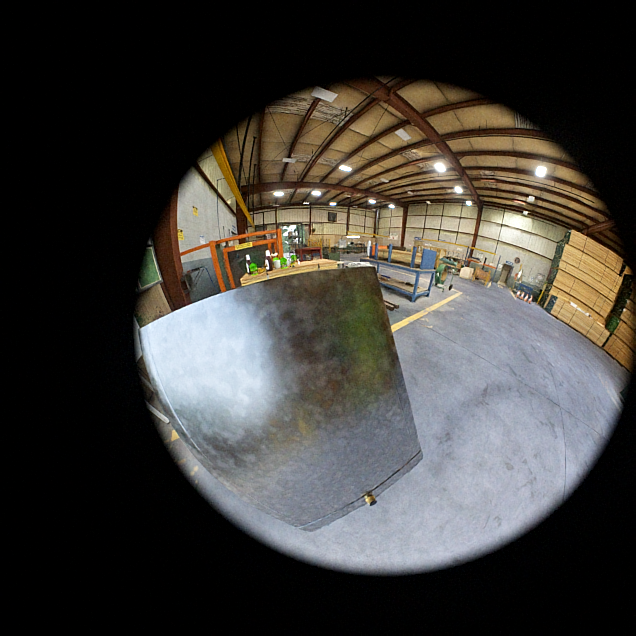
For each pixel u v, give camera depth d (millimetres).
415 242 21522
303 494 133
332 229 13949
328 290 222
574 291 3223
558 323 3324
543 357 1312
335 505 163
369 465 242
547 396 749
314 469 167
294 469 144
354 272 252
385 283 2812
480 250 9177
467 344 1485
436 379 1035
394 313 1969
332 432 205
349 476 207
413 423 336
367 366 261
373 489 238
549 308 4417
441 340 1512
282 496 104
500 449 491
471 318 2151
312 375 198
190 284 767
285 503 99
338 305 232
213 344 104
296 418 172
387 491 370
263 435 130
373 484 240
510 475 321
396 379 303
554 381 894
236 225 4036
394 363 301
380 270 4995
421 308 2234
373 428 259
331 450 197
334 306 228
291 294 184
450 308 2410
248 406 127
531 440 463
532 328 2228
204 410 75
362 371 254
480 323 2028
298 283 191
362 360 255
